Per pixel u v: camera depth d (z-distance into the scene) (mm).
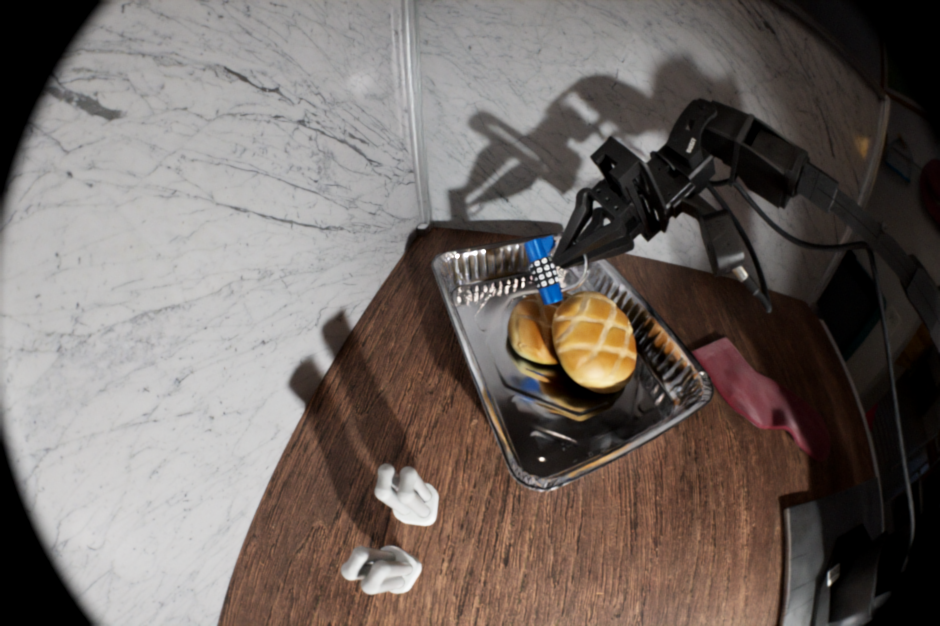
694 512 215
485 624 164
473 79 372
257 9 106
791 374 315
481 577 195
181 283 141
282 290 252
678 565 180
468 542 218
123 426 89
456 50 341
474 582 192
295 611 150
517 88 371
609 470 260
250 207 193
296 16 146
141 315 109
